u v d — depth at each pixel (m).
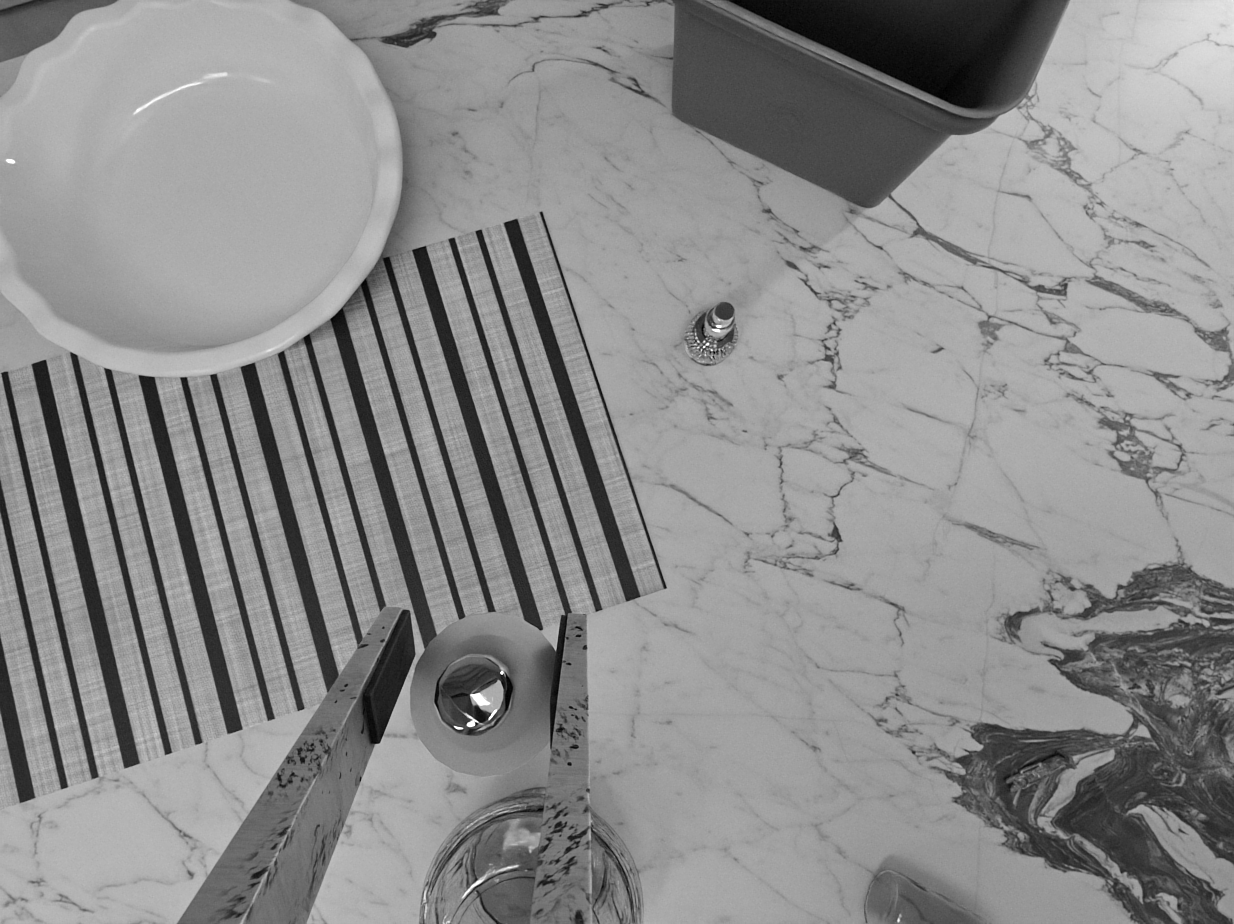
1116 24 0.501
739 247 0.472
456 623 0.188
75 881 0.412
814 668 0.437
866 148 0.414
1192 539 0.453
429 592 0.437
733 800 0.426
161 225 0.456
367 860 0.417
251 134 0.466
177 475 0.442
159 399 0.448
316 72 0.447
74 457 0.442
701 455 0.453
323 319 0.401
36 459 0.442
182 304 0.449
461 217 0.470
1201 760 0.435
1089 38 0.499
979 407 0.462
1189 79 0.496
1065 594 0.447
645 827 0.423
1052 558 0.450
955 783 0.430
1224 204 0.485
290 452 0.446
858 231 0.476
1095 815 0.430
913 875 0.423
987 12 0.396
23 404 0.446
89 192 0.453
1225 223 0.483
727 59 0.400
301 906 0.126
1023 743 0.434
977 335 0.468
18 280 0.398
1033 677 0.440
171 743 0.421
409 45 0.486
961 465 0.456
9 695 0.423
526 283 0.464
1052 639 0.443
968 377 0.464
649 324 0.464
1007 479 0.456
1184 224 0.482
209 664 0.428
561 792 0.130
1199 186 0.486
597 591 0.439
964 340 0.467
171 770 0.421
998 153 0.486
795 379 0.461
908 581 0.446
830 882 0.421
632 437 0.454
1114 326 0.471
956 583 0.446
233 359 0.392
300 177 0.462
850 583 0.445
